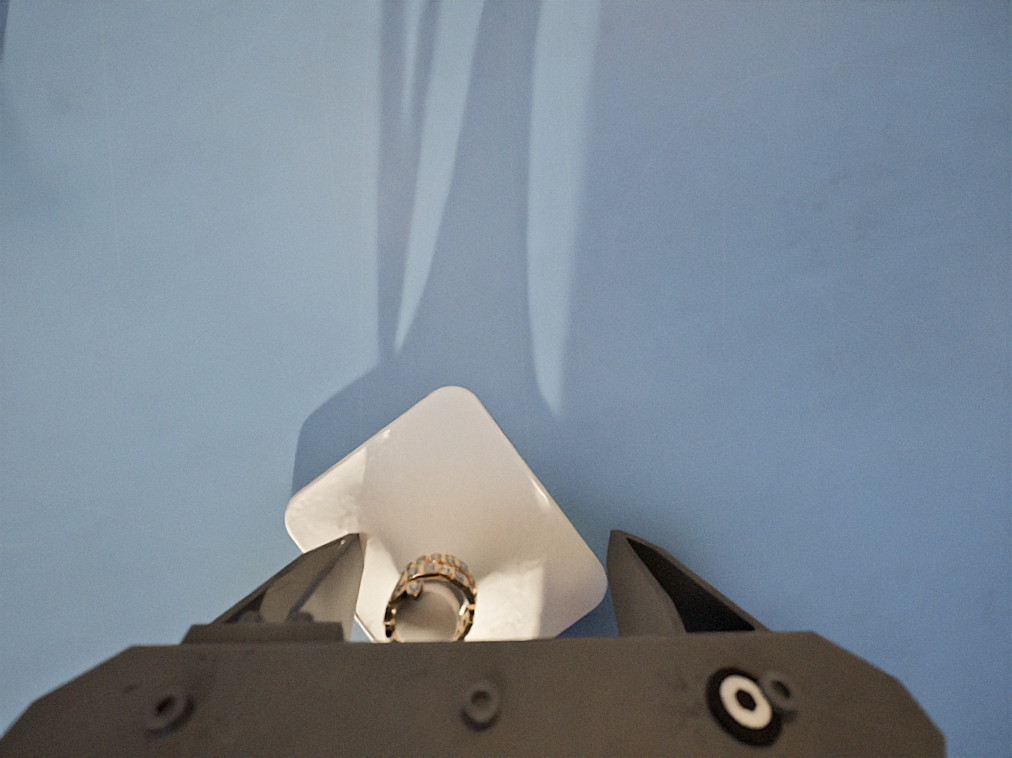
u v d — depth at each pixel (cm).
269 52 13.2
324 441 13.6
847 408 13.7
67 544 13.7
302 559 11.0
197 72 13.2
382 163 13.3
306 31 13.2
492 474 13.2
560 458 13.7
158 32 13.1
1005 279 13.6
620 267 13.5
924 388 13.7
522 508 13.3
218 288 13.4
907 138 13.4
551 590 13.4
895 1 13.2
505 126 13.3
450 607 10.0
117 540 13.7
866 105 13.3
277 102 13.2
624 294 13.5
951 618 14.0
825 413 13.7
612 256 13.5
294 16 13.1
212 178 13.3
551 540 13.4
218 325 13.5
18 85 13.2
